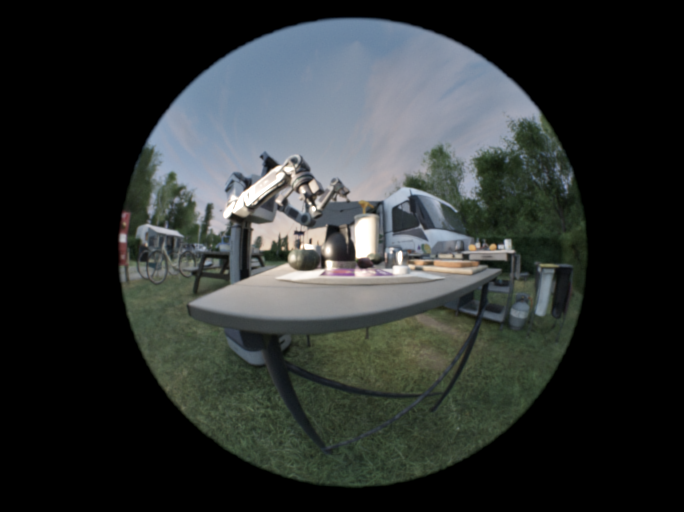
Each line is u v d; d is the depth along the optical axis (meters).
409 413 0.260
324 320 0.070
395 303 0.093
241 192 0.429
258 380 0.383
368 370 0.609
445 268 0.251
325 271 0.200
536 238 1.385
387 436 0.154
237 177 0.449
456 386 0.324
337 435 0.168
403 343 0.887
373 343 0.921
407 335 0.983
